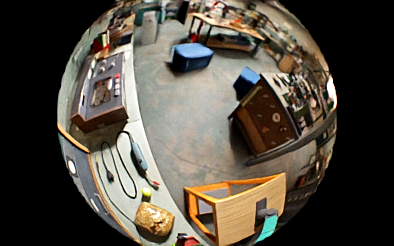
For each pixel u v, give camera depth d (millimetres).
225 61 2375
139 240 161
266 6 2229
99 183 286
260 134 1154
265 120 1055
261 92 1016
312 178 1100
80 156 232
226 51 2654
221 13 3329
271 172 1405
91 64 370
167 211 307
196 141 1404
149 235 221
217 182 1215
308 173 1268
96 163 318
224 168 1317
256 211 342
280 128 870
